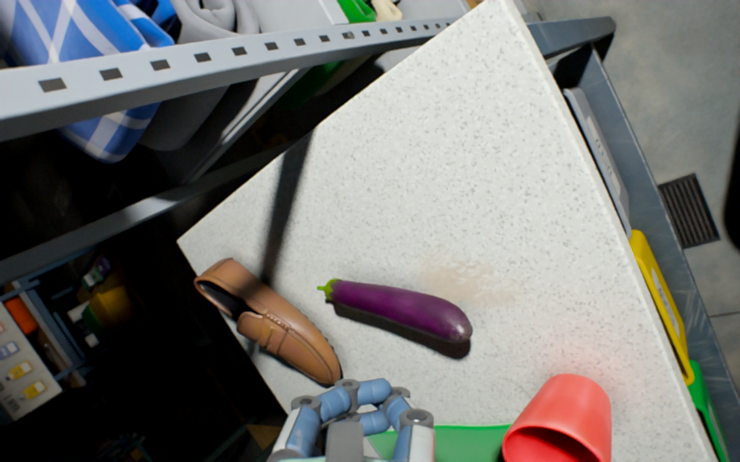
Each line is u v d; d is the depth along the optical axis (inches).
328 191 21.22
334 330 26.05
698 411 34.36
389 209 19.55
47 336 103.94
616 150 32.19
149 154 98.52
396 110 17.10
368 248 21.38
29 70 9.24
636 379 16.08
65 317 244.79
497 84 14.39
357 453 6.11
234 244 28.25
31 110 9.07
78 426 330.66
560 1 40.16
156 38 16.64
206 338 125.78
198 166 28.46
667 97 38.56
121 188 115.90
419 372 23.33
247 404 130.78
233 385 130.23
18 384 96.04
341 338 26.01
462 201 17.24
